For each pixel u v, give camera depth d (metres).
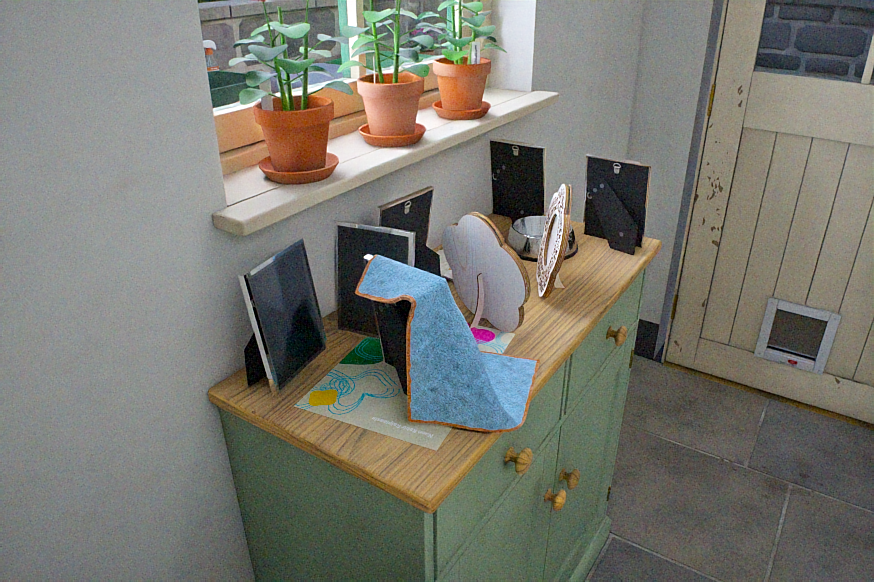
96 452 0.785
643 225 1.300
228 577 1.054
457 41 1.212
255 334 0.854
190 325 0.861
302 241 0.922
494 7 1.493
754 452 2.065
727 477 1.969
